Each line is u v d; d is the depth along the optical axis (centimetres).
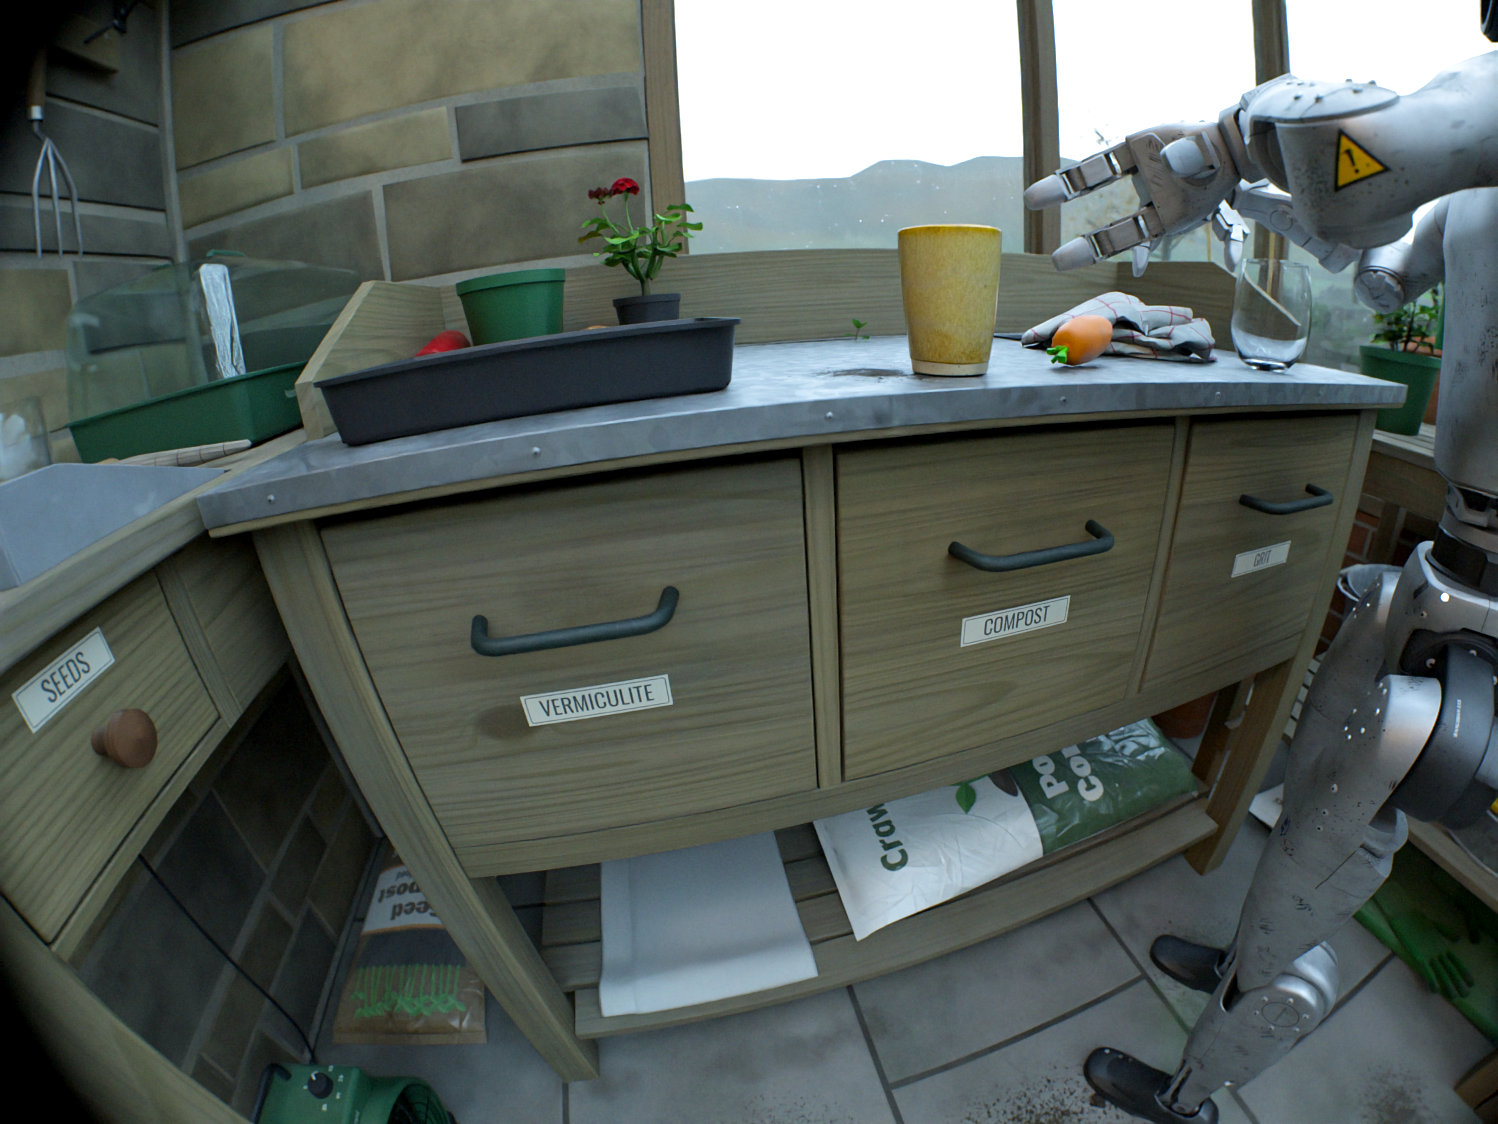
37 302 36.5
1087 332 48.1
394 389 34.6
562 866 49.4
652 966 70.6
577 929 77.7
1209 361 59.8
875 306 91.8
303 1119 37.0
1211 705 121.5
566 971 71.0
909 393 37.9
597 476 86.1
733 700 46.9
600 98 72.5
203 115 54.5
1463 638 30.3
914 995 78.4
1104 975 76.5
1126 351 60.2
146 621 24.7
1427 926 62.6
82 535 19.8
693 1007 67.0
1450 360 29.6
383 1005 68.2
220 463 38.5
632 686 44.0
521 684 41.6
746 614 44.4
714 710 46.8
